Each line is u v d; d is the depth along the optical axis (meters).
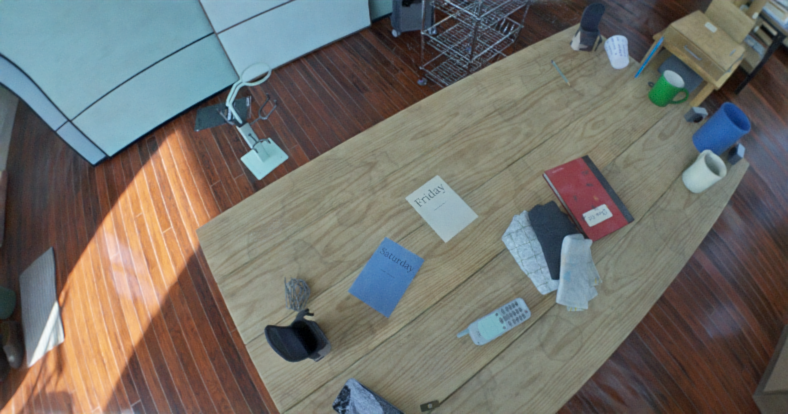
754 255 1.504
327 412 0.570
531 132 0.866
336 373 0.601
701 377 1.240
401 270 0.692
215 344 1.293
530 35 2.232
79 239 1.479
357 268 0.694
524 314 0.633
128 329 1.295
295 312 0.650
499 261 0.705
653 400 1.210
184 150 1.737
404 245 0.718
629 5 2.545
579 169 0.794
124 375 1.203
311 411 0.569
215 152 1.730
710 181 0.732
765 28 2.878
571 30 1.088
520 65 0.987
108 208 1.567
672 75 0.886
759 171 1.772
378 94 1.928
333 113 1.857
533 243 0.686
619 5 2.527
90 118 1.432
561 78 0.967
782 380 1.018
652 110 0.925
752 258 1.496
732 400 1.178
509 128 0.870
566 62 1.004
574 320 0.650
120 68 1.380
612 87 0.961
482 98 0.917
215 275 0.678
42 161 1.725
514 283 0.684
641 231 0.742
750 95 2.130
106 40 1.219
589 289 0.675
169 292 1.382
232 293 0.662
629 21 2.416
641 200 0.780
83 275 1.393
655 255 0.715
